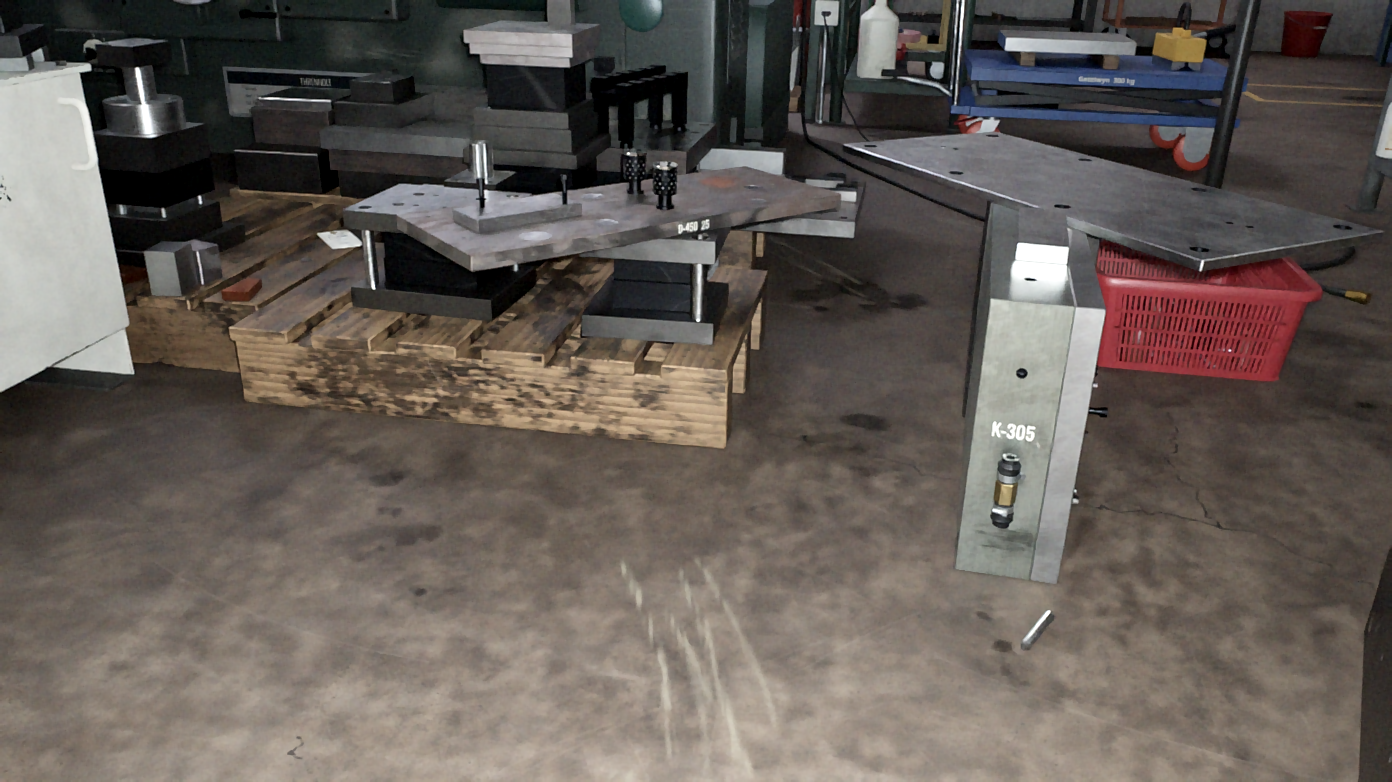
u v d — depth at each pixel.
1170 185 1.649
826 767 1.009
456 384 1.642
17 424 1.637
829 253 2.554
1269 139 4.036
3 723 1.042
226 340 1.810
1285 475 1.564
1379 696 1.007
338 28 2.815
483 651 1.157
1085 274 1.270
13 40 1.500
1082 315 1.165
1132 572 1.323
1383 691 0.992
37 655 1.137
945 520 1.429
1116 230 1.401
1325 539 1.403
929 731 1.057
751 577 1.297
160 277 1.779
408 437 1.622
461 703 1.081
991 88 3.496
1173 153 3.481
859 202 2.327
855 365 1.918
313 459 1.552
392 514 1.415
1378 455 1.630
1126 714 1.085
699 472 1.538
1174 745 1.045
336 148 2.361
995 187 1.614
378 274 1.805
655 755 1.019
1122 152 3.752
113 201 1.910
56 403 1.708
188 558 1.311
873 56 4.101
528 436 1.633
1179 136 3.802
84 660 1.131
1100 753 1.033
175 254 1.766
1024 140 1.965
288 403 1.711
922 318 2.150
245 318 1.701
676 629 1.199
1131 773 1.010
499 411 1.647
